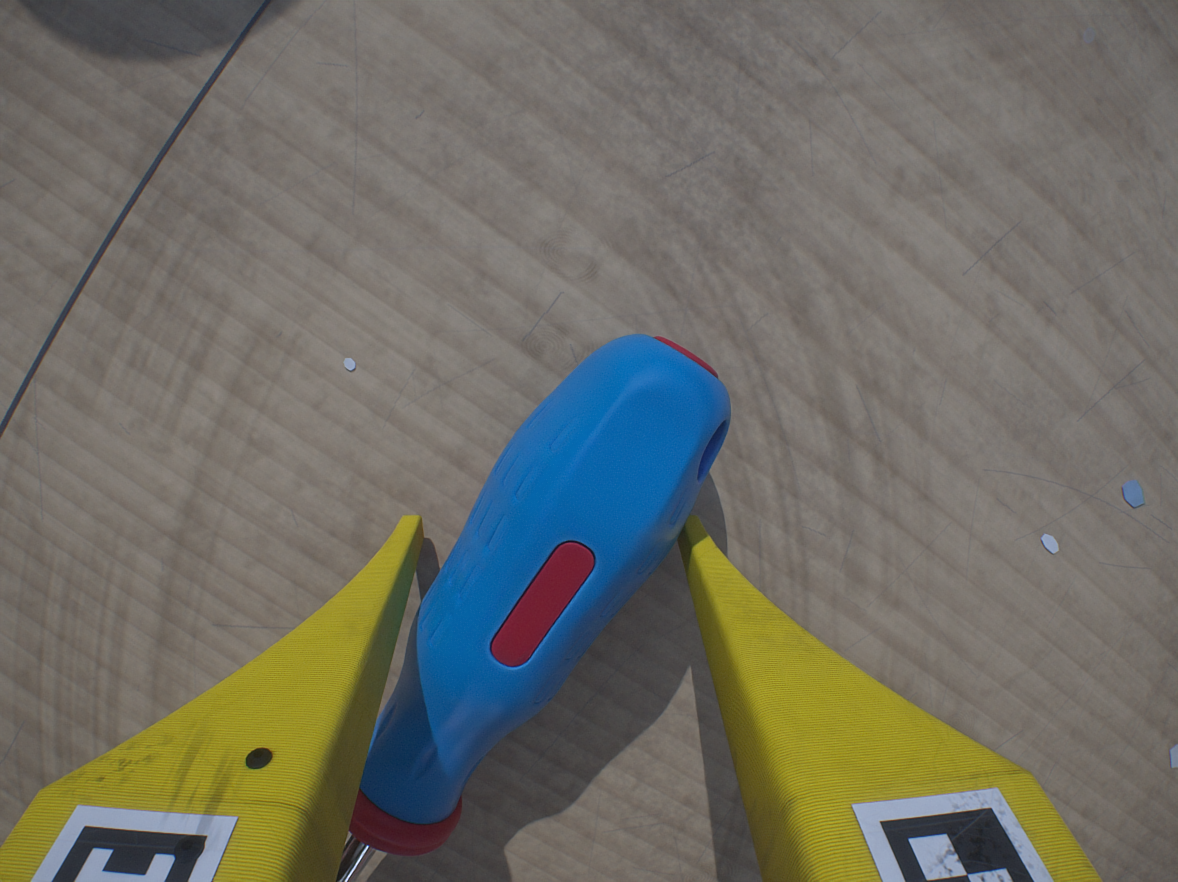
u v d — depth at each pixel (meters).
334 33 0.114
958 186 0.133
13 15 0.106
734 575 0.105
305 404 0.122
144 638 0.123
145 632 0.123
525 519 0.098
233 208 0.116
